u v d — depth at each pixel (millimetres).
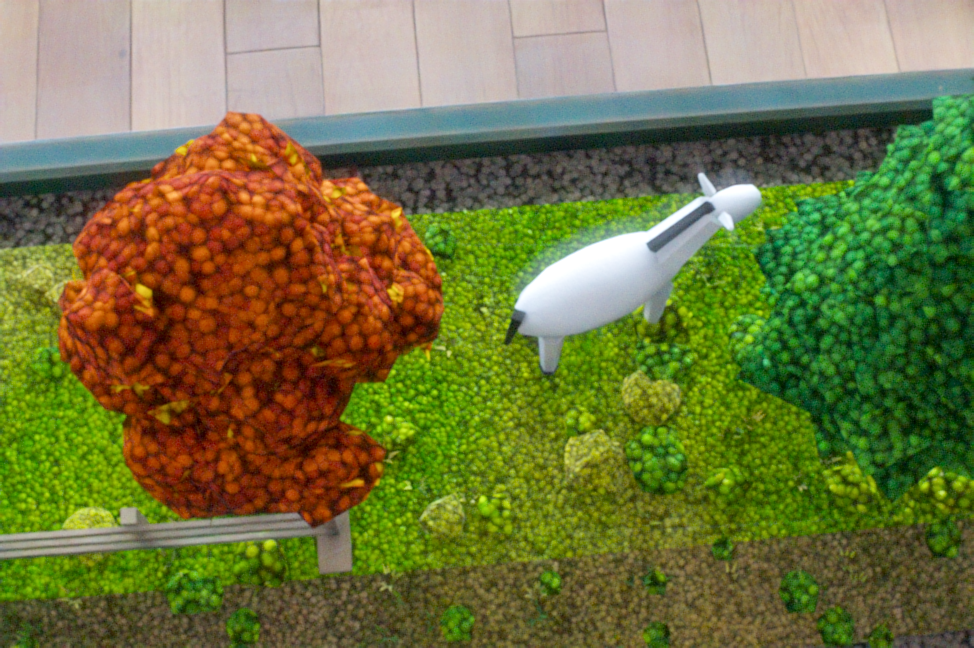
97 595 382
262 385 294
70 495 391
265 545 382
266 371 295
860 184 333
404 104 1346
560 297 371
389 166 441
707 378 402
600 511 390
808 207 358
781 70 1357
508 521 387
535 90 1350
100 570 385
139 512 363
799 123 438
